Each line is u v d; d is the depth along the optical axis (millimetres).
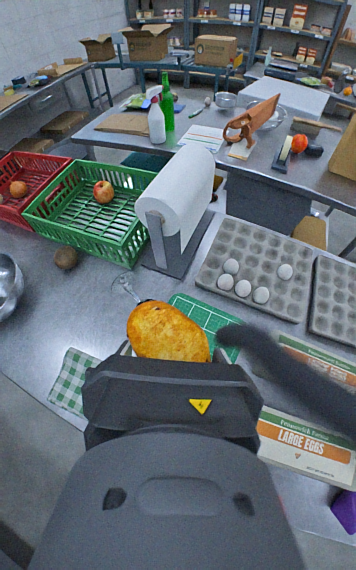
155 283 607
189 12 2369
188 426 82
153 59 2026
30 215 585
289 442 367
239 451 64
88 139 1069
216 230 685
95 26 2326
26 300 592
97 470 55
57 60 2168
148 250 656
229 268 568
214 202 1623
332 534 327
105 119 1153
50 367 508
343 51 2296
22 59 1811
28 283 618
